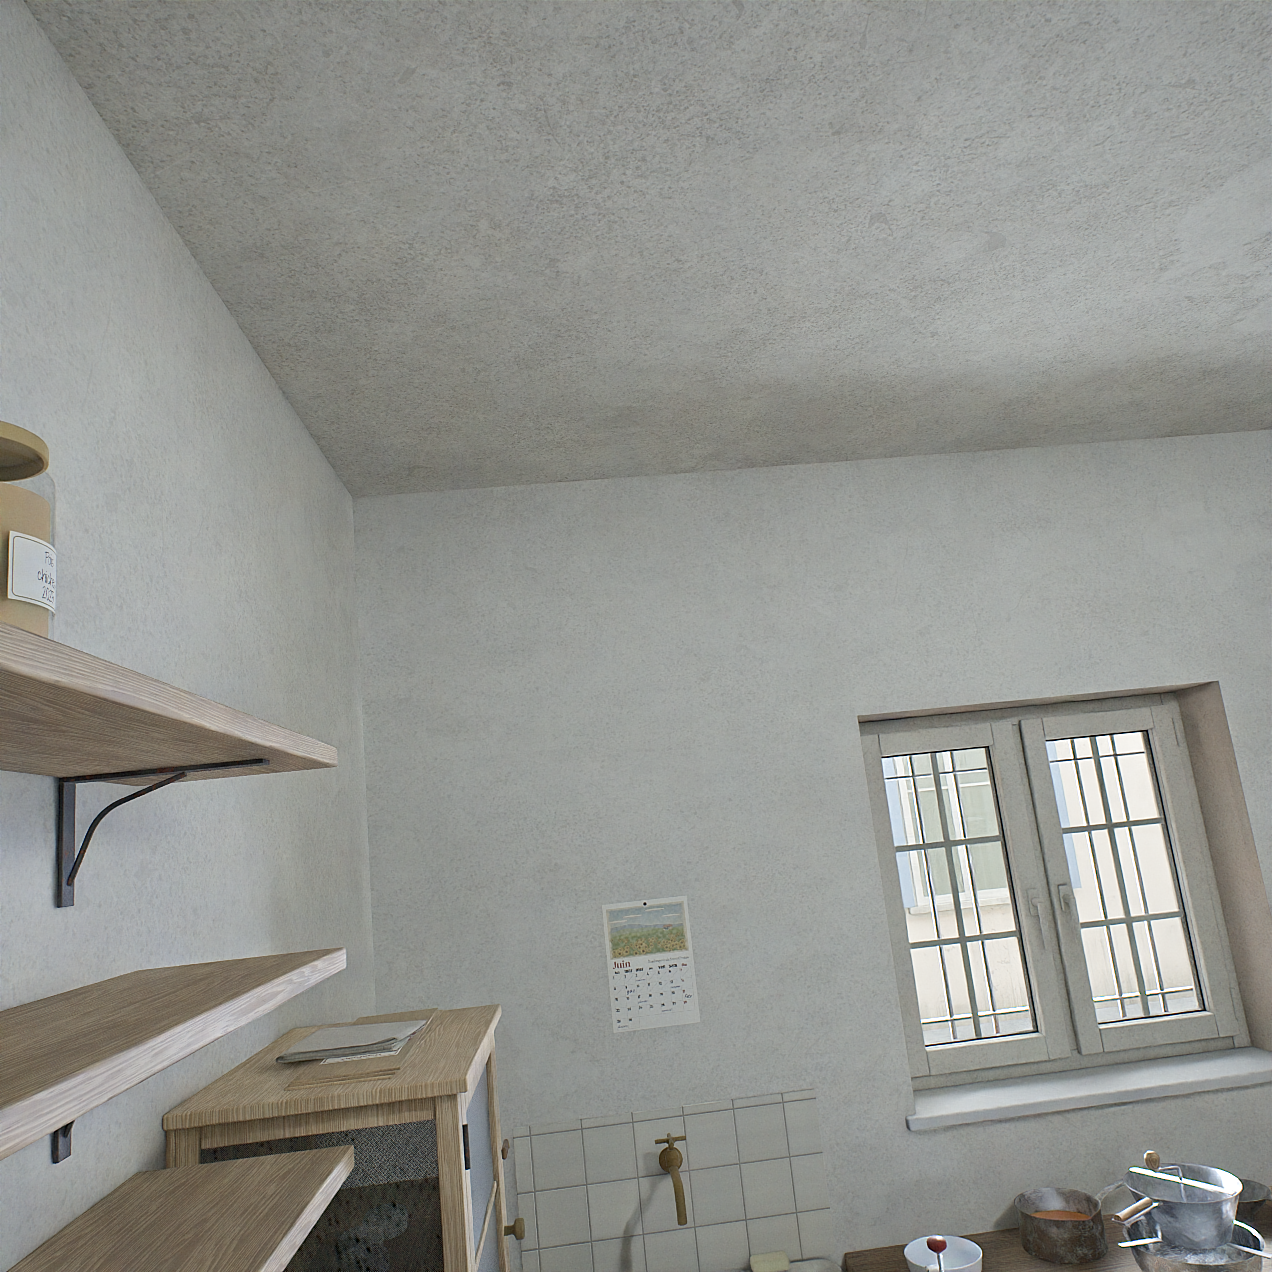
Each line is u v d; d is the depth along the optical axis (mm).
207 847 1336
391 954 2315
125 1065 566
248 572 1622
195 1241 829
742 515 2602
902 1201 2279
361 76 1180
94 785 1036
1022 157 1462
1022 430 2568
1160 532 2674
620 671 2493
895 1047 2349
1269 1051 2527
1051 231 1664
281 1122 1141
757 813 2442
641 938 2357
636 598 2535
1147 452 2721
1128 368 2251
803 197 1501
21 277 979
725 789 2449
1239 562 2671
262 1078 1262
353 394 1981
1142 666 2591
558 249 1568
